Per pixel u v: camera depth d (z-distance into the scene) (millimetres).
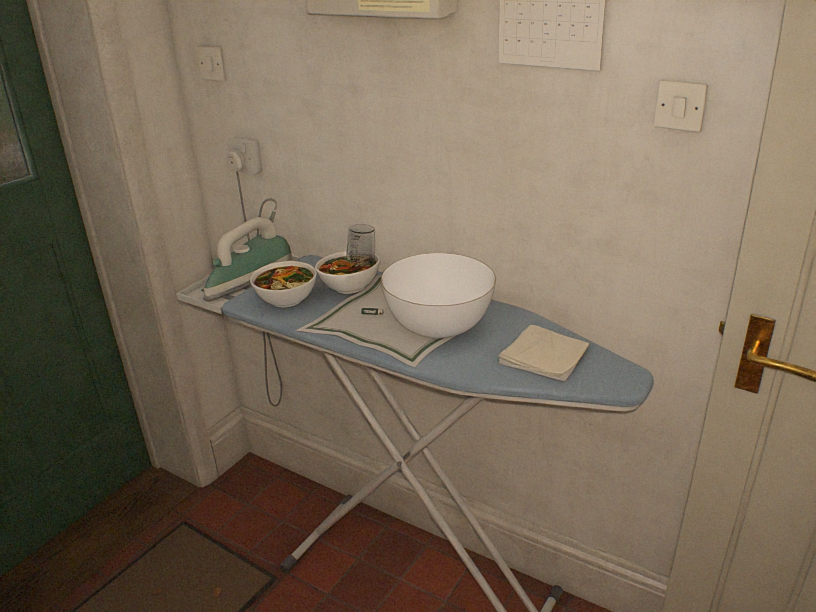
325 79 1674
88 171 1934
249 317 1618
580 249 1509
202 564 2096
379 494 2239
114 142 1812
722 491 1397
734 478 1369
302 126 1776
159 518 2268
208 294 1737
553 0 1304
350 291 1674
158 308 2054
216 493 2369
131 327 2171
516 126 1464
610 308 1531
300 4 1618
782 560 1396
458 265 1581
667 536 1718
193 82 1917
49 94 1861
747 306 1211
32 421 2060
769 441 1306
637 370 1370
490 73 1443
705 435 1367
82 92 1795
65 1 1678
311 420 2299
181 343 2150
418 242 1738
